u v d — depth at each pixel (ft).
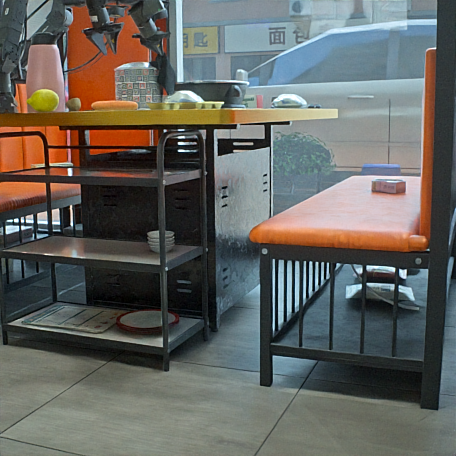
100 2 6.715
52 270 7.852
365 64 17.081
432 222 5.193
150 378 6.216
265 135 9.061
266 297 5.849
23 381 6.137
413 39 16.779
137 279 7.764
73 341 6.743
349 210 6.316
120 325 6.783
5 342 7.117
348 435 5.055
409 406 5.532
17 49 5.920
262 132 18.011
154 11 7.330
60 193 8.841
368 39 17.221
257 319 7.970
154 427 5.230
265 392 5.879
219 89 8.369
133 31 10.741
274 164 12.118
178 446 4.922
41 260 6.725
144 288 7.751
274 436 5.064
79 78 11.238
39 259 6.732
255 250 8.701
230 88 8.404
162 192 6.079
